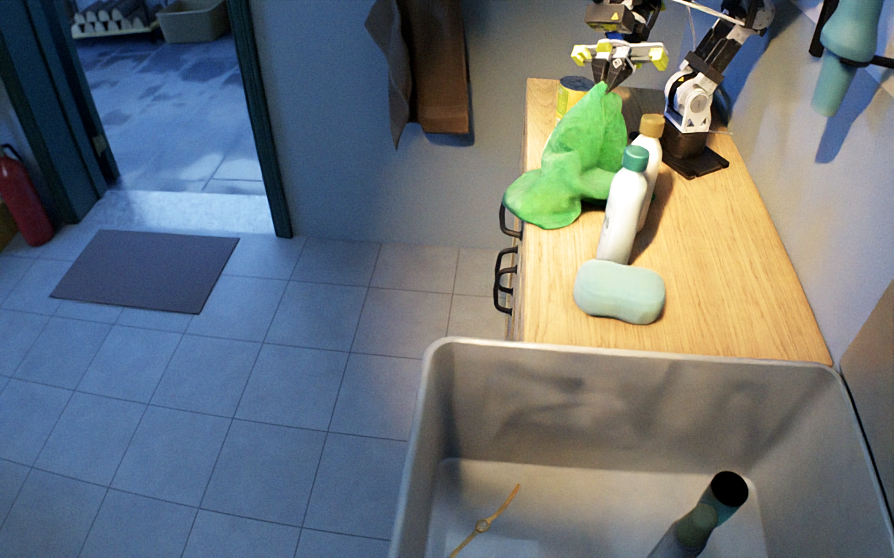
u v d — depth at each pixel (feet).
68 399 5.604
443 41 5.165
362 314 6.540
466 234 7.202
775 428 2.701
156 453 5.201
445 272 7.031
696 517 2.236
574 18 5.215
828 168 2.613
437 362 2.538
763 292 2.790
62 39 6.951
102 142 8.121
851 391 2.232
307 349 6.172
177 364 5.995
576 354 2.465
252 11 5.489
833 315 2.507
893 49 2.029
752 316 2.671
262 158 6.683
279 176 6.869
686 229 3.152
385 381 5.877
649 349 2.536
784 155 3.114
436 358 2.511
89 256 7.254
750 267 2.926
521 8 5.218
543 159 3.175
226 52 12.281
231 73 11.397
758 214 3.266
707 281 2.850
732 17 3.116
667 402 2.634
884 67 2.105
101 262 7.164
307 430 5.449
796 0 2.897
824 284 2.614
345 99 6.106
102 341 6.205
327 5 5.392
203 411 5.573
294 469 5.143
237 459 5.197
